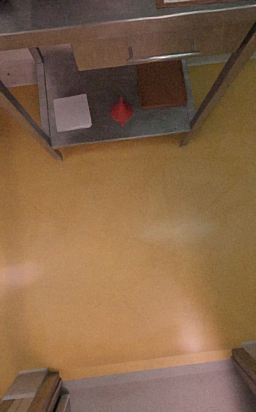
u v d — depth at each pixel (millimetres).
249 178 1328
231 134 1360
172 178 1330
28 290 1258
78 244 1287
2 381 1204
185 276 1264
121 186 1325
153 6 453
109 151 1350
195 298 1250
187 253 1279
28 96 1392
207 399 1190
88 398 1193
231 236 1289
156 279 1263
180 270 1268
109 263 1274
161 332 1230
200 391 1195
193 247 1283
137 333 1230
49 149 1112
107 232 1294
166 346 1222
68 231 1295
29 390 1060
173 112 1103
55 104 1085
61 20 450
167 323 1235
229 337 1226
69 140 1088
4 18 451
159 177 1330
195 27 485
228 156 1344
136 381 1202
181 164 1339
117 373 1207
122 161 1342
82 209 1310
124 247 1284
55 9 453
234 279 1261
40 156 1348
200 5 453
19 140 1360
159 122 1097
